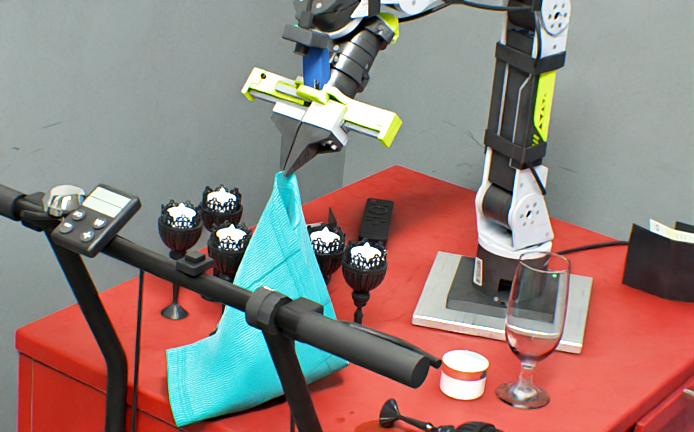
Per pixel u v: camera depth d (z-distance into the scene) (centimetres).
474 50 265.0
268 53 257.5
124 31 227.3
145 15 230.0
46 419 197.3
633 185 254.7
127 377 185.0
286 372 158.5
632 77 249.8
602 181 257.7
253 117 259.6
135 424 185.4
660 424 199.8
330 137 173.9
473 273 213.1
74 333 195.9
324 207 239.9
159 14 232.5
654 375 200.3
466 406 188.7
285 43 260.5
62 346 192.6
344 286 215.5
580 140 258.1
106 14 223.1
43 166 222.0
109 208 162.9
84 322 198.8
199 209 198.5
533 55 196.1
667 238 218.6
